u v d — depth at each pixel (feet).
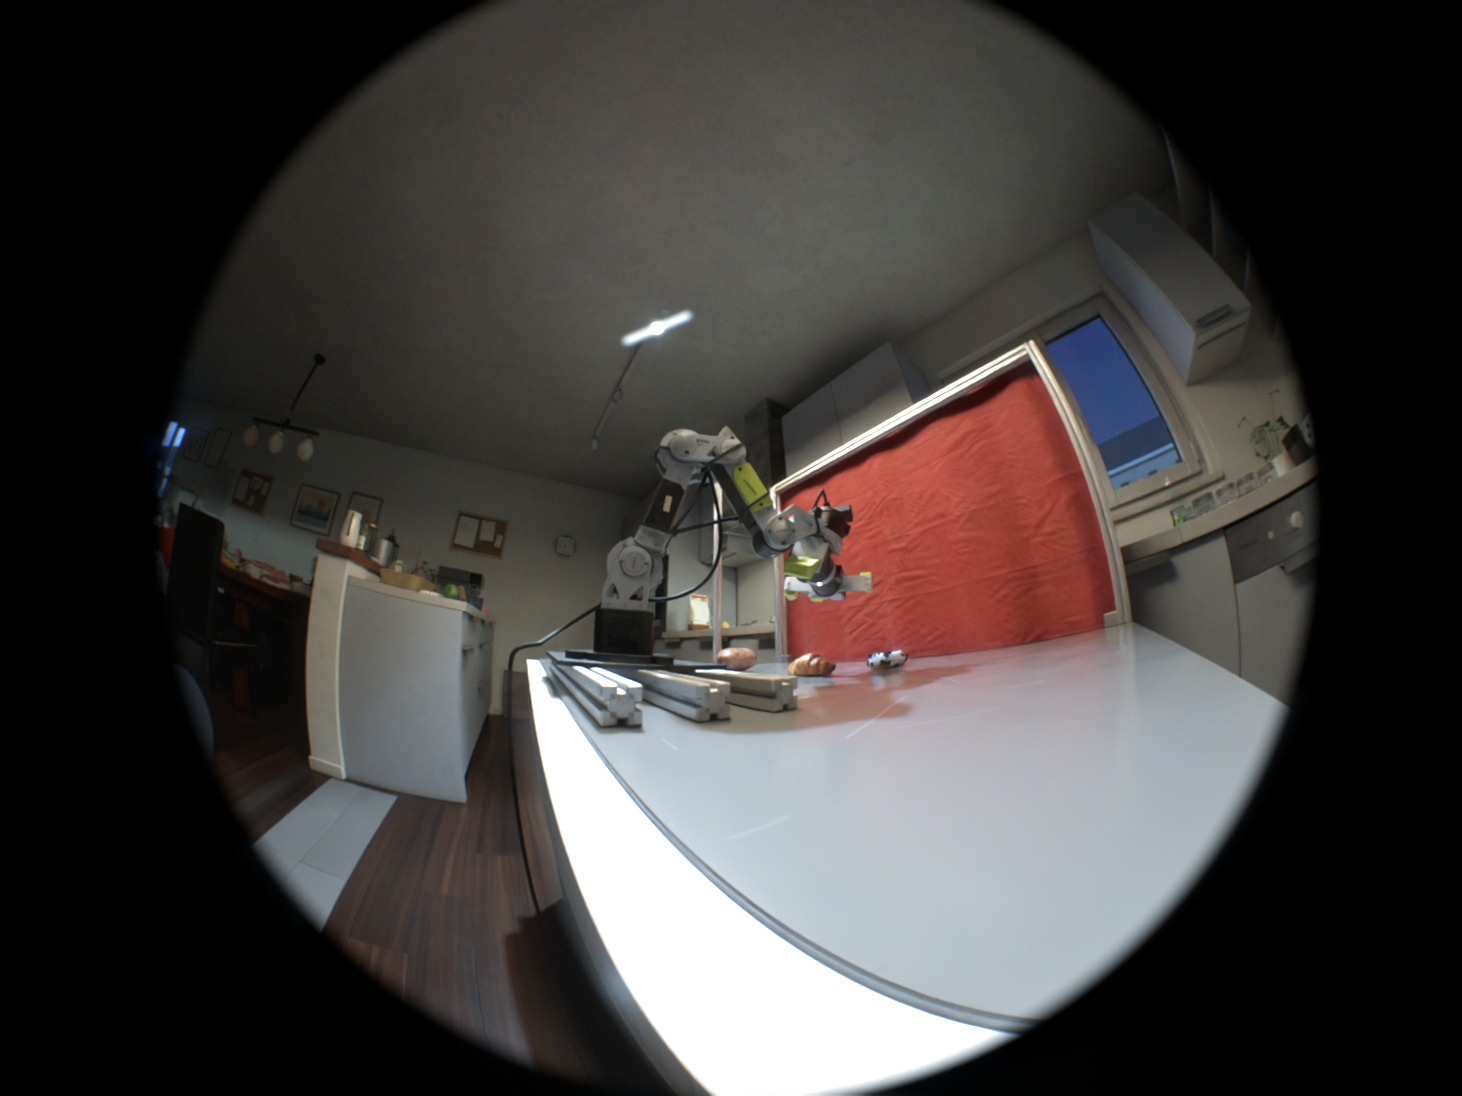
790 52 1.297
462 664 3.791
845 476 3.704
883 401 4.787
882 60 1.181
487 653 7.122
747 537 8.032
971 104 1.366
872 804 0.279
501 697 8.245
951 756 0.365
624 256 4.235
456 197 2.403
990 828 0.167
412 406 6.542
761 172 3.031
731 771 0.425
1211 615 0.709
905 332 5.628
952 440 2.638
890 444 3.276
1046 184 1.975
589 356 6.254
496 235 3.301
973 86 1.088
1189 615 0.884
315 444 5.746
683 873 0.184
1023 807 0.175
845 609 3.362
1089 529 1.571
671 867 0.191
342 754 1.854
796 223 3.793
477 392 6.678
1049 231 2.703
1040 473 1.947
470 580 7.483
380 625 2.933
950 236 3.515
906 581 2.847
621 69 1.404
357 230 1.867
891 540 3.048
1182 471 1.756
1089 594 1.489
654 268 4.522
